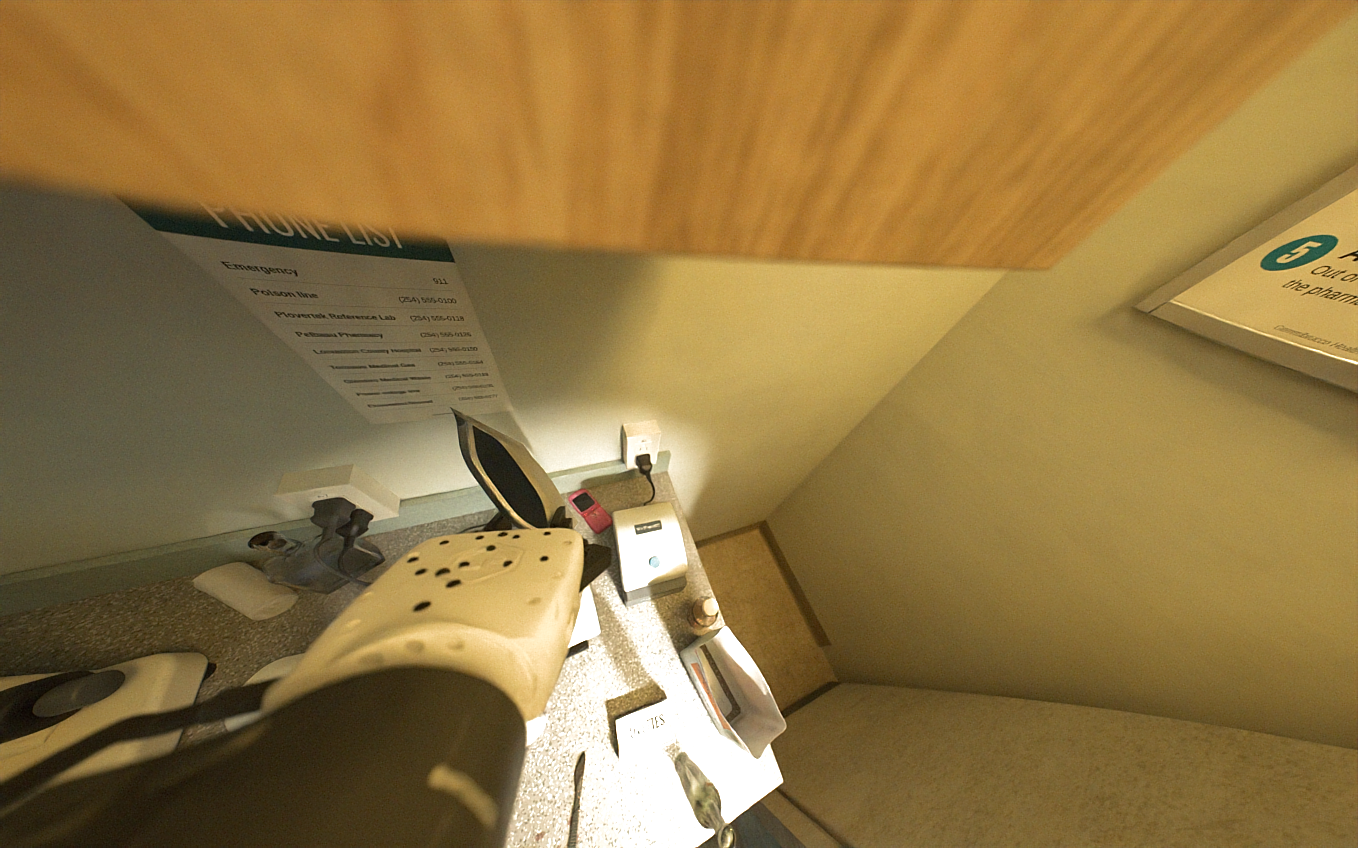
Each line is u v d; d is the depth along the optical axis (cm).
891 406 90.1
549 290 34.9
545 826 40.8
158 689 39.4
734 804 45.2
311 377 33.9
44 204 22.2
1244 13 7.0
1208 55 7.4
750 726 45.1
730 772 47.0
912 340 71.7
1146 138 8.5
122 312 26.5
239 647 45.5
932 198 7.5
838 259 7.9
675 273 38.6
